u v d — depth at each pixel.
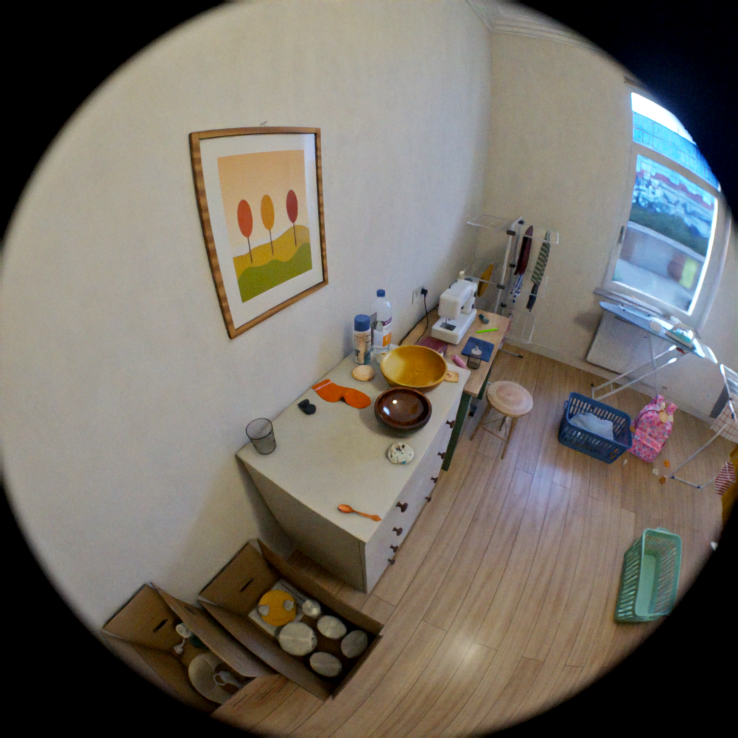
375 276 1.274
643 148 1.393
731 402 0.983
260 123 0.552
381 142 0.961
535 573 1.273
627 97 1.178
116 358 0.478
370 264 1.206
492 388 1.819
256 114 0.530
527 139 1.910
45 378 0.340
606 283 2.255
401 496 0.875
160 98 0.331
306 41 0.499
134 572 0.580
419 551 1.448
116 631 0.442
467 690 0.801
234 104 0.472
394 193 1.168
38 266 0.277
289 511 0.922
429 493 1.608
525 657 0.894
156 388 0.583
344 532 0.722
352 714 0.723
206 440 0.758
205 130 0.443
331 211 0.893
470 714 0.670
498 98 1.810
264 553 1.087
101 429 0.474
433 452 1.117
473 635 1.050
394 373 1.138
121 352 0.486
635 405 2.250
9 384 0.260
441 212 1.681
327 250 0.949
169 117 0.373
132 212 0.410
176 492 0.698
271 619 1.094
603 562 1.226
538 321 2.750
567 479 1.739
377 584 1.305
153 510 0.634
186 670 0.599
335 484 0.788
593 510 1.522
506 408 1.678
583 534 1.405
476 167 2.012
